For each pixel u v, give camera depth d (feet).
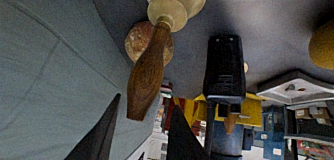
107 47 1.058
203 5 0.415
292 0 0.282
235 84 0.441
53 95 0.539
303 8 0.295
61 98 0.613
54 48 0.482
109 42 1.068
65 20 0.494
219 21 0.483
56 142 0.573
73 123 0.758
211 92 0.469
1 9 0.314
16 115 0.369
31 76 0.390
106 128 0.170
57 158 0.576
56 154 0.568
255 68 0.764
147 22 0.536
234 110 0.442
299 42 0.416
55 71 0.528
